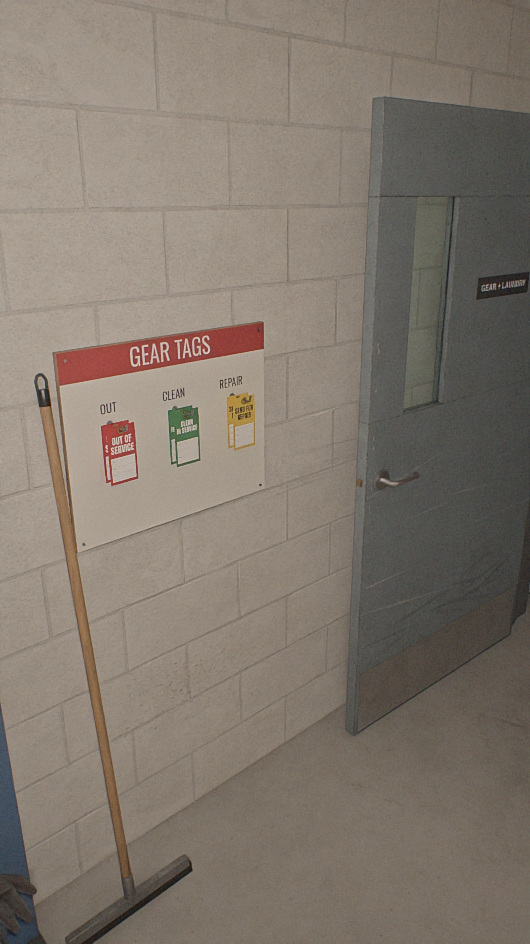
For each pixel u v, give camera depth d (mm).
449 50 2191
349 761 2485
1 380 1530
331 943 1879
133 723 2052
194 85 1650
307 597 2438
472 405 2497
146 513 1860
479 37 2268
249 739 2431
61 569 1755
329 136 1962
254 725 2429
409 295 2126
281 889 2027
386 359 2138
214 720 2285
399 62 2064
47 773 1893
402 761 2483
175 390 1818
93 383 1658
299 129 1887
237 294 1894
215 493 2003
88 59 1474
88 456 1700
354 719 2561
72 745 1924
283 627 2394
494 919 1938
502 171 2249
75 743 1929
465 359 2396
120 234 1625
